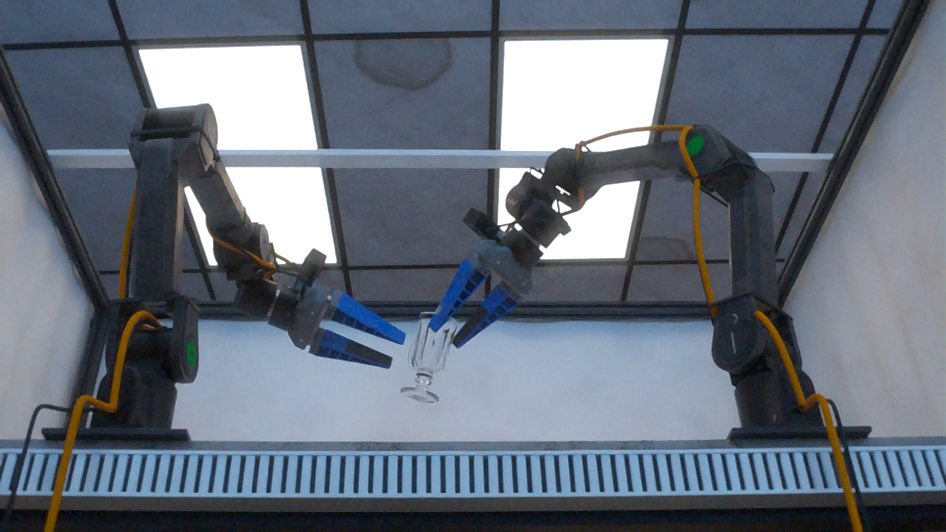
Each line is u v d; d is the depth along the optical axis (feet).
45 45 10.250
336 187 12.137
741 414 3.232
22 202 5.812
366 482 2.707
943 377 4.919
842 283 6.177
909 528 2.875
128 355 3.237
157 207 3.411
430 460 2.764
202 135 3.596
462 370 6.925
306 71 10.632
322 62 10.539
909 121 5.255
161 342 3.243
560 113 11.207
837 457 2.642
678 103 11.086
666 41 10.382
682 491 2.708
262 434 6.563
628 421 6.707
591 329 7.153
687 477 2.746
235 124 11.262
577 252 13.258
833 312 6.246
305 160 5.935
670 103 11.085
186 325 3.290
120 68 10.537
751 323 3.289
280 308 4.547
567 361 6.980
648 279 13.749
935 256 4.929
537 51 10.475
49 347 6.190
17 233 5.768
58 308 6.340
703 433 6.642
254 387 6.796
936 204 4.947
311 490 2.699
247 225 4.370
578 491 2.705
